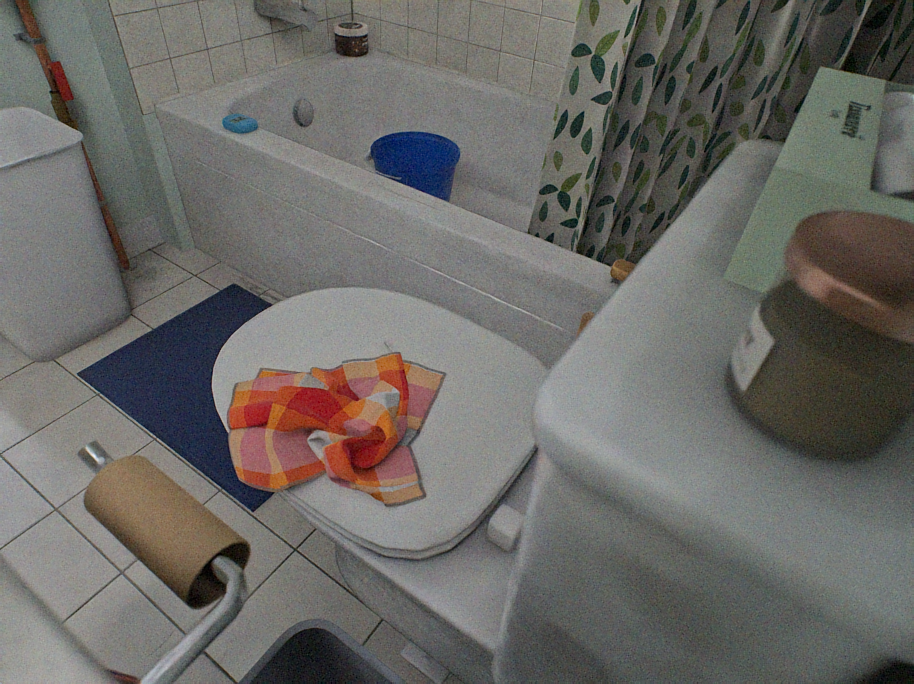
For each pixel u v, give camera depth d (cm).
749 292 34.6
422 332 81.9
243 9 149.1
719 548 24.2
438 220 107.4
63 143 121.8
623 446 25.7
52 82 126.2
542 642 41.2
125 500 33.9
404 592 60.9
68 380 128.4
